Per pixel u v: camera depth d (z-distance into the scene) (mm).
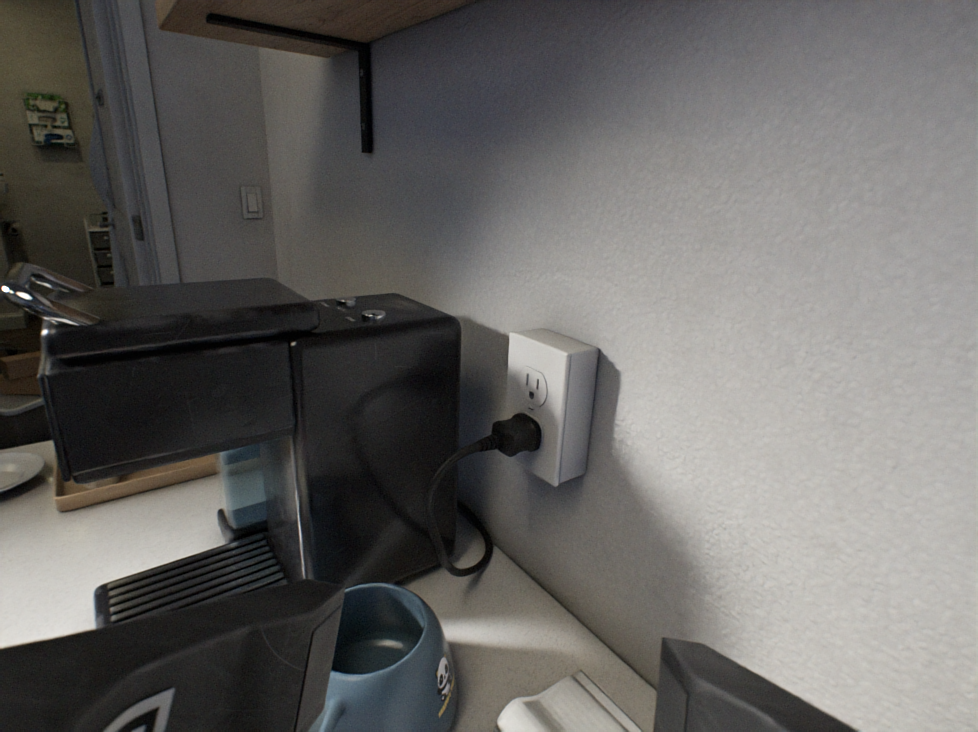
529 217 462
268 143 1017
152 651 74
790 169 289
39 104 4196
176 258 1916
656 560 409
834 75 266
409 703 346
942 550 261
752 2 290
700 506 369
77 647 72
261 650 90
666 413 380
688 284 349
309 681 100
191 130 1845
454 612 493
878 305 266
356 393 426
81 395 318
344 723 334
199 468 679
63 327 310
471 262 542
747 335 323
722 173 319
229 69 1860
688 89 328
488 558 556
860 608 296
